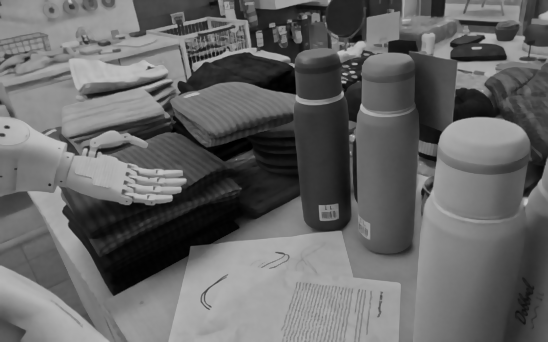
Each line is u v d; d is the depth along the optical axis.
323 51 0.675
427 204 0.421
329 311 0.629
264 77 1.120
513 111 1.011
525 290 0.436
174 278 0.732
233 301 0.666
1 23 2.496
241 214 0.869
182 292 0.699
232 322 0.629
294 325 0.613
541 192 0.401
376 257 0.721
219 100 0.881
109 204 0.713
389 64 0.579
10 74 2.248
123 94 1.188
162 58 2.596
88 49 2.506
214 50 2.916
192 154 0.855
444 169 0.379
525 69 1.219
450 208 0.386
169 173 0.727
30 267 2.101
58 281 1.980
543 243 0.399
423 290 0.449
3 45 2.321
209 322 0.635
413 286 0.655
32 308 0.225
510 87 1.113
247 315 0.639
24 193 2.214
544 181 0.398
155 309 0.673
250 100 0.856
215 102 0.873
